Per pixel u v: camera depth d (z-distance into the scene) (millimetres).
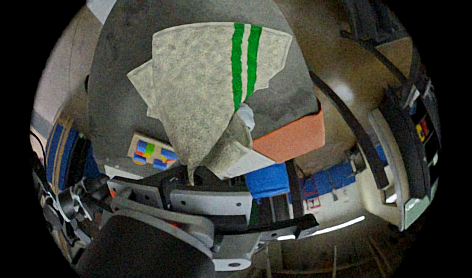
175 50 129
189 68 152
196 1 81
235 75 165
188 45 131
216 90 172
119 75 140
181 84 148
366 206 2748
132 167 500
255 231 56
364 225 2832
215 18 109
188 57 144
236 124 219
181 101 139
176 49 129
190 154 126
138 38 102
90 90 130
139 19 76
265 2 88
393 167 995
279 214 2667
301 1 410
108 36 70
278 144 429
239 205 62
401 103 241
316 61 887
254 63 163
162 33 104
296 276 2499
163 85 138
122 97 181
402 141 770
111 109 195
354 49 649
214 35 128
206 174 109
